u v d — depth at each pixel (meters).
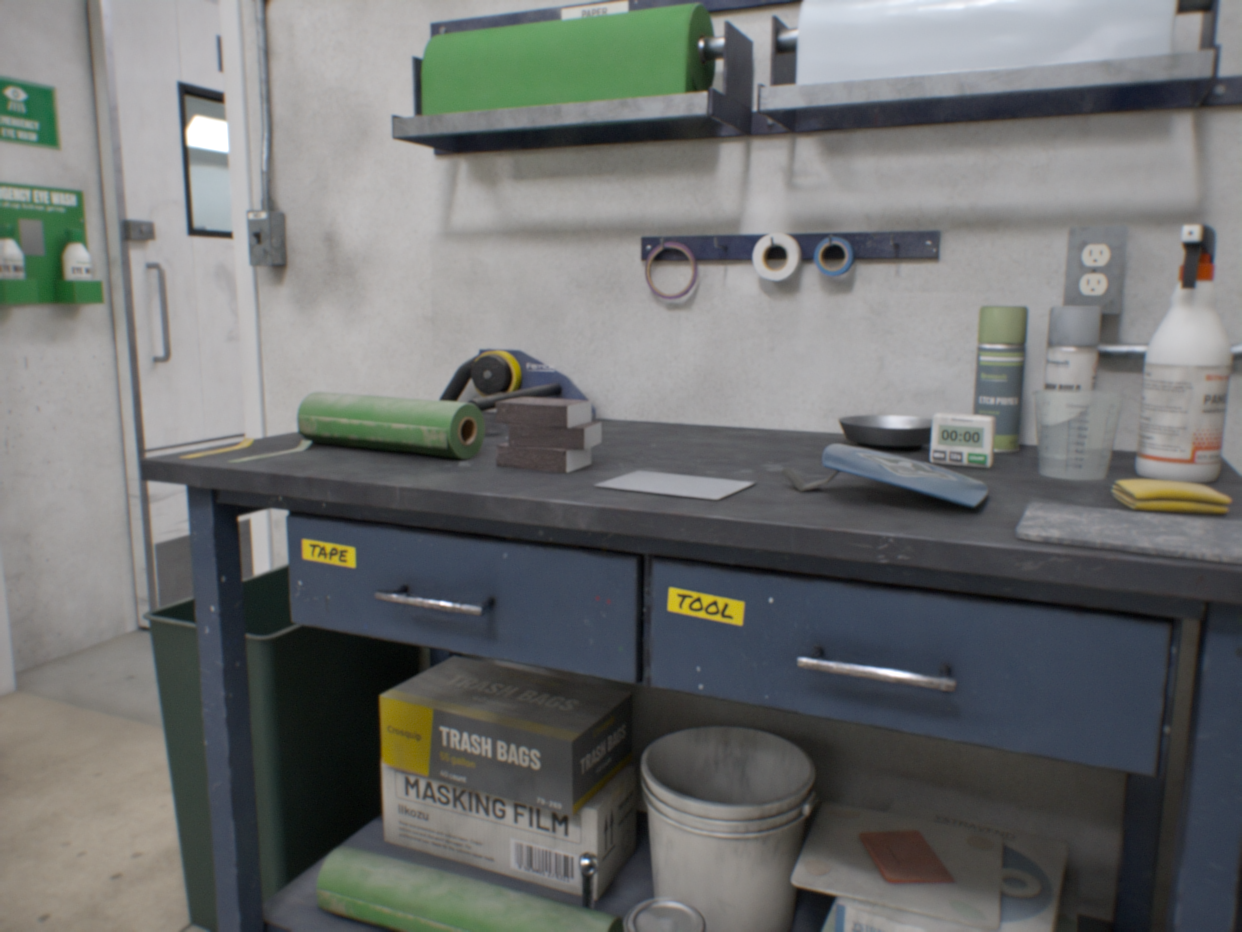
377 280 1.874
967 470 1.213
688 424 1.635
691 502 1.016
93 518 3.092
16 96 2.770
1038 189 1.386
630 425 1.618
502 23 1.673
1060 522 0.900
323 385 1.966
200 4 3.245
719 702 1.713
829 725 1.636
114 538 3.167
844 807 1.477
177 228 3.227
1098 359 1.388
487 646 1.132
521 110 1.473
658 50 1.397
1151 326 1.355
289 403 2.009
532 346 1.758
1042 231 1.393
